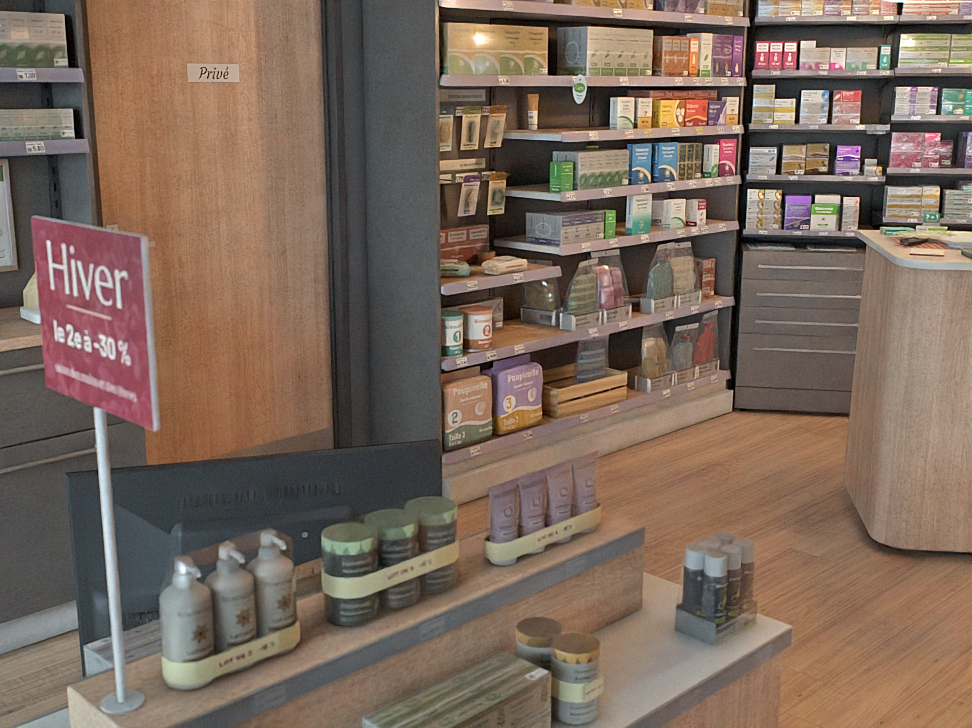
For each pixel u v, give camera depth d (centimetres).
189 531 295.5
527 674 181.3
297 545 304.8
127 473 289.4
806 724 287.4
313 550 306.4
